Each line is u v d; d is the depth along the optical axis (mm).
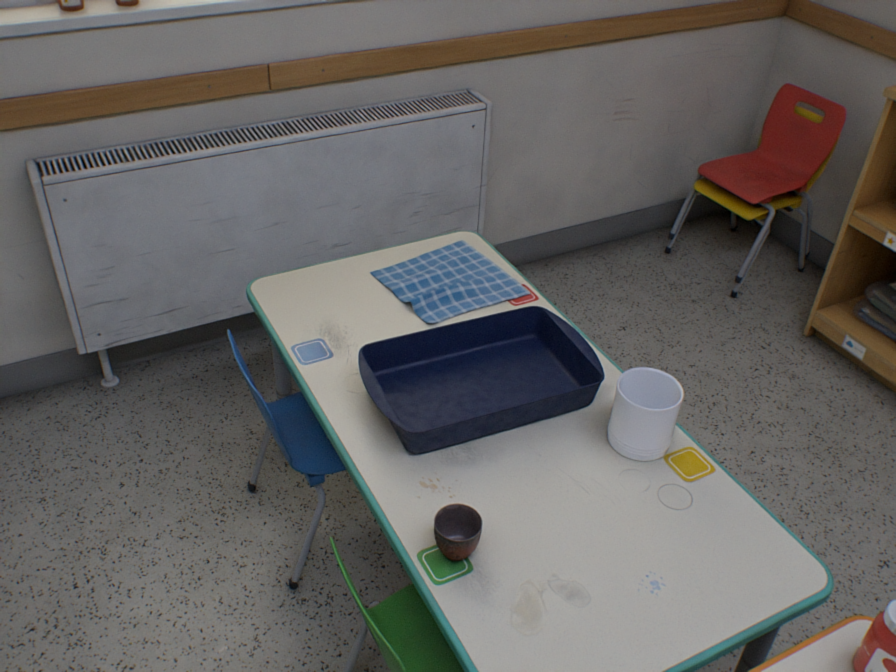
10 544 1953
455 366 1725
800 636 1842
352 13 2209
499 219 2831
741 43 2902
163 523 2018
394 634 1484
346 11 2198
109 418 2292
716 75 2930
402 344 1693
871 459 2280
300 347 1760
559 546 1379
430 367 1720
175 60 2067
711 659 1244
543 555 1364
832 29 2752
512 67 2527
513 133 2663
